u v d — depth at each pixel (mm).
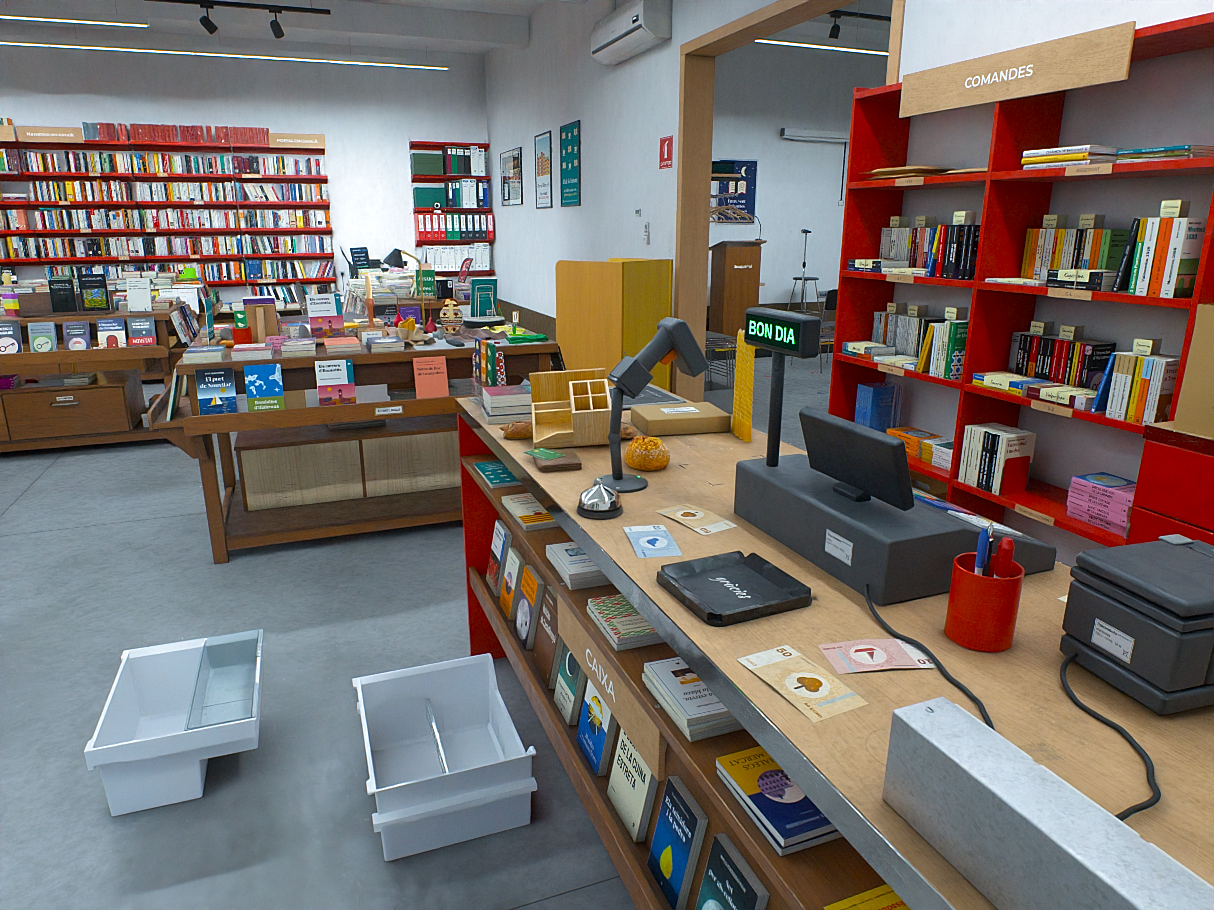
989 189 2607
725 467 1687
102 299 4884
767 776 964
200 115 8880
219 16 7058
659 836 1338
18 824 1881
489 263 10491
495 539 2427
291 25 7280
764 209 9328
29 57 8180
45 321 4718
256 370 3172
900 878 645
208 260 9277
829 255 9821
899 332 3317
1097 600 877
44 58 8229
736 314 8535
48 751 2149
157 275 7390
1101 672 878
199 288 7191
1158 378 2152
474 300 4157
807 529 1211
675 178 5362
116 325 4834
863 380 3549
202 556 3442
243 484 3597
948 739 640
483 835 1856
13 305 4780
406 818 1731
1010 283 2579
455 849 1819
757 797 928
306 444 3649
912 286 3375
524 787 1823
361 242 9856
